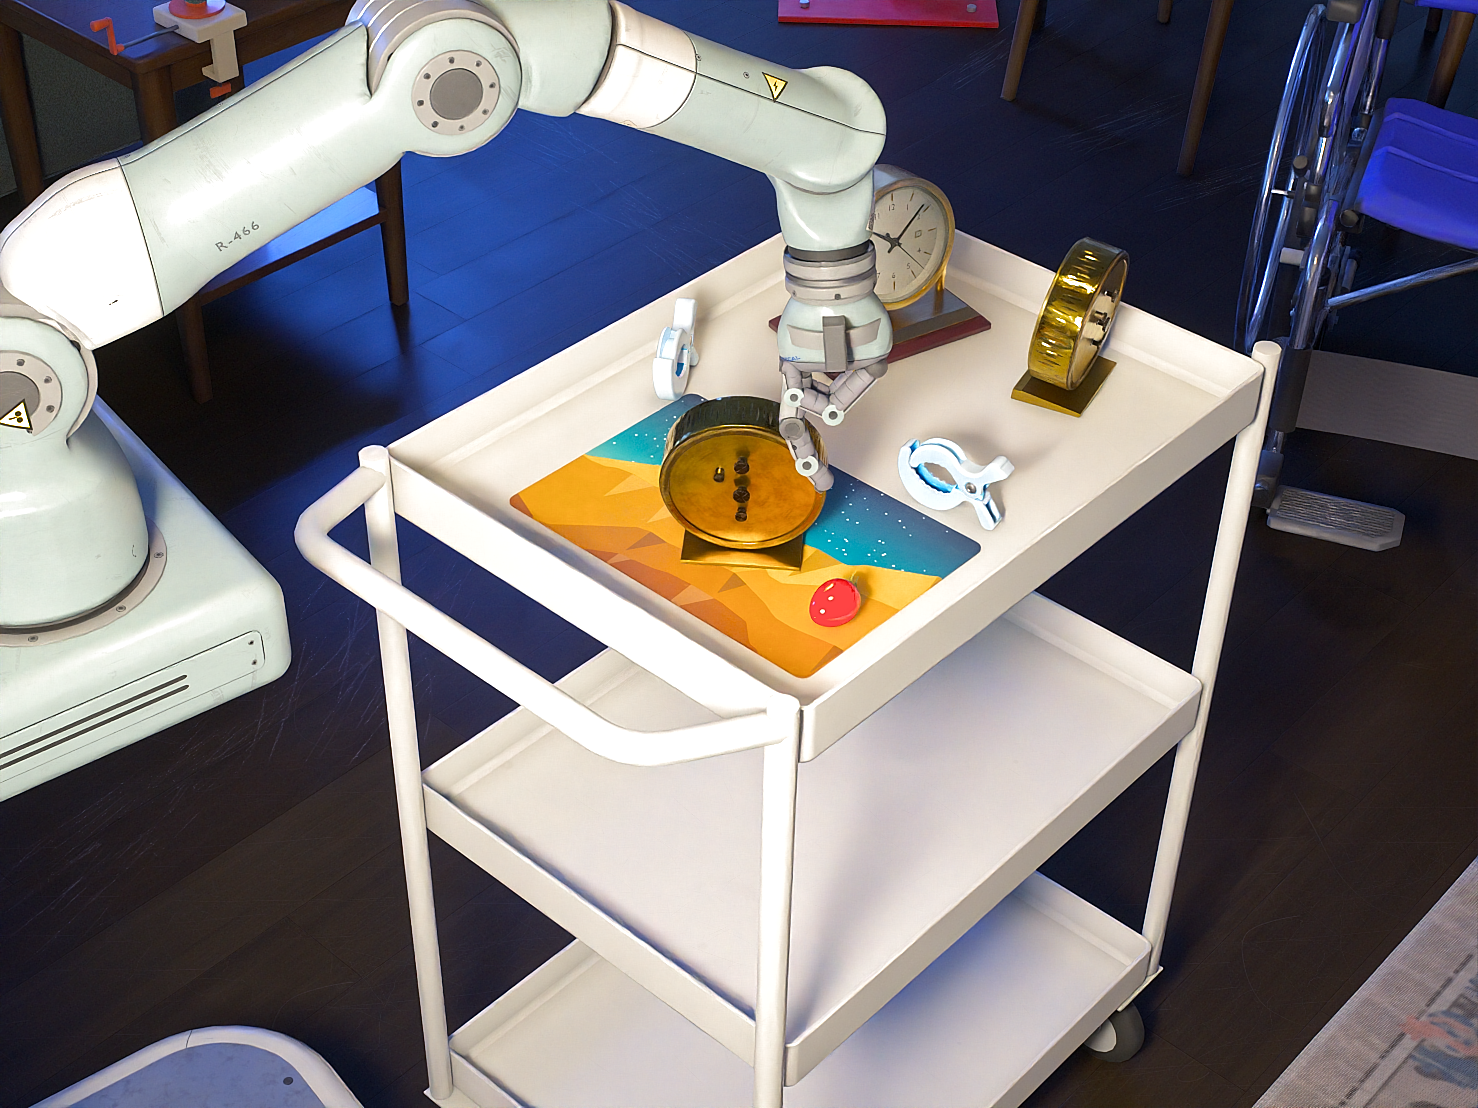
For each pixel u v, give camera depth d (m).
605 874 1.775
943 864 1.791
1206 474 3.036
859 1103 2.014
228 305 3.342
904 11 4.202
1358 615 2.798
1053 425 1.711
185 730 2.590
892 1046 2.067
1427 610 2.808
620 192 3.643
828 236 1.375
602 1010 2.095
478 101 1.214
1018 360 1.784
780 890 1.466
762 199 3.633
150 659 1.287
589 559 1.567
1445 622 2.789
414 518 1.606
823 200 1.376
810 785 1.861
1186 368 1.764
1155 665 1.943
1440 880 2.432
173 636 1.293
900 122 3.862
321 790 2.514
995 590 1.513
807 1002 1.673
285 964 2.307
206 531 1.361
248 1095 1.870
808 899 1.757
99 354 3.228
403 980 2.293
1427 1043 2.243
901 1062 2.052
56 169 3.328
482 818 1.823
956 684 1.967
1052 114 3.897
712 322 1.822
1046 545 1.544
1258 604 2.812
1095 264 1.668
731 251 3.496
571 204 3.608
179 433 3.072
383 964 2.310
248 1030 1.931
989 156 3.767
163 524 1.366
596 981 2.124
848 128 1.345
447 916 2.365
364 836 2.457
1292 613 2.798
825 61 4.051
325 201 1.226
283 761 2.551
